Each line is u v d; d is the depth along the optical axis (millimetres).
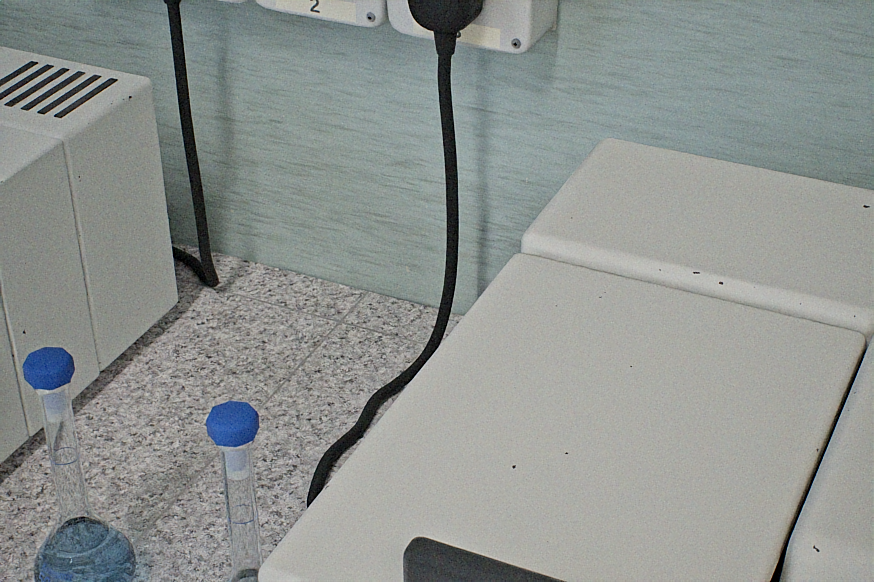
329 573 508
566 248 674
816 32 756
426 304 958
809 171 796
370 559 513
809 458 557
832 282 643
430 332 929
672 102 811
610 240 674
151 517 790
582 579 504
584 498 538
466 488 544
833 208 696
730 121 802
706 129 810
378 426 575
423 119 887
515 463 555
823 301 633
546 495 540
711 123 807
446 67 791
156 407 869
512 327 628
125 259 870
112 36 959
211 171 980
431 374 602
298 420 857
